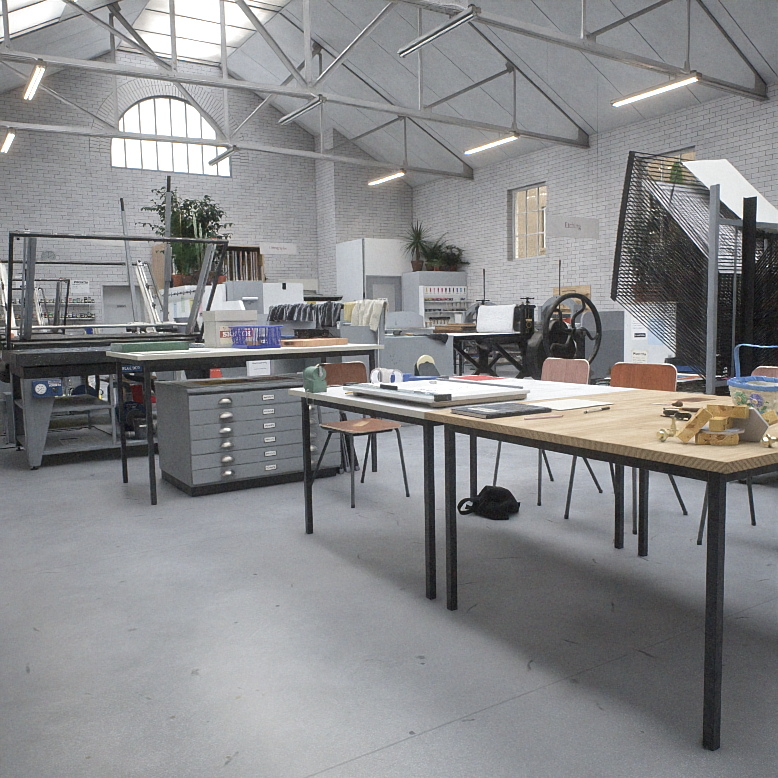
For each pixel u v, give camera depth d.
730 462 1.683
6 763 1.831
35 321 17.131
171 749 1.876
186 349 4.890
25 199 16.839
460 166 18.823
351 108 18.270
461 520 3.927
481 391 2.957
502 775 1.740
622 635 2.483
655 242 5.175
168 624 2.654
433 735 1.913
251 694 2.144
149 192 18.279
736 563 3.166
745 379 2.429
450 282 18.972
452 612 2.707
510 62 14.211
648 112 14.009
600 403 2.785
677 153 13.868
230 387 4.596
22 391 5.505
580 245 15.848
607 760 1.790
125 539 3.713
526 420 2.409
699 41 11.900
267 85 11.651
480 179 18.487
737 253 4.913
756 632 2.483
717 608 1.782
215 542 3.630
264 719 2.007
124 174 17.937
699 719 1.961
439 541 3.567
